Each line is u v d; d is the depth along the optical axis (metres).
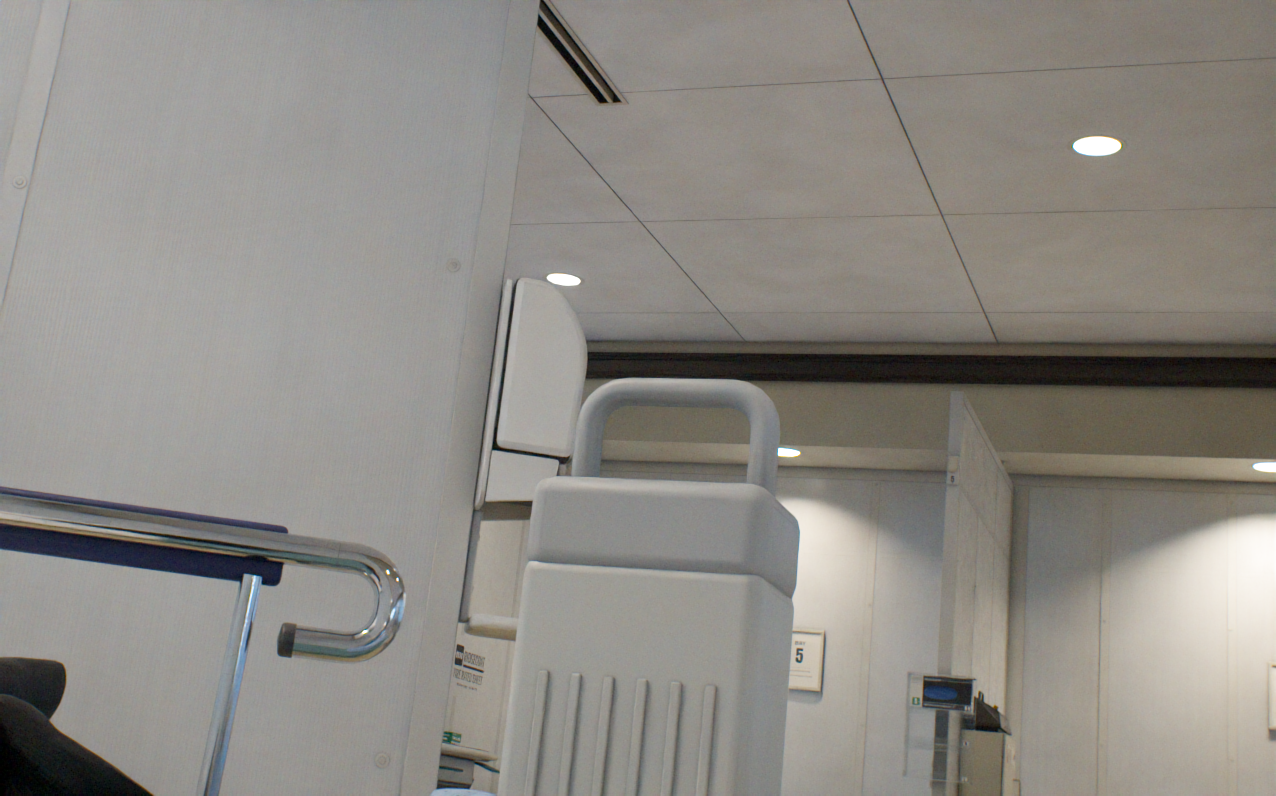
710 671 0.565
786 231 7.296
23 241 1.985
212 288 2.006
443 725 1.903
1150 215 6.650
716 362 8.934
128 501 1.921
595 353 9.186
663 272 8.017
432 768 1.888
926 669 8.572
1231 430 7.945
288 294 2.018
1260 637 8.062
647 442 9.016
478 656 8.397
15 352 1.948
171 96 2.064
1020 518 8.638
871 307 8.155
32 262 1.980
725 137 6.406
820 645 8.785
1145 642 8.240
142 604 1.892
